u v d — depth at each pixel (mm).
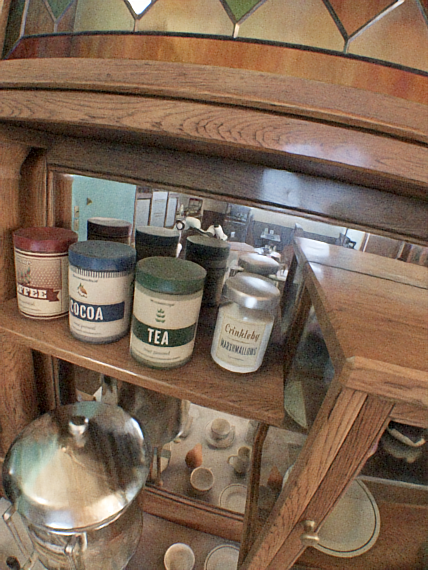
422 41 352
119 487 413
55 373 687
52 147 503
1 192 457
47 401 726
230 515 725
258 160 395
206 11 401
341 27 256
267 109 280
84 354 402
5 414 604
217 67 284
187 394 377
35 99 329
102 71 307
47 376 693
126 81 298
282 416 359
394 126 256
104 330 429
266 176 445
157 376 390
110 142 479
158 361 400
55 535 369
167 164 471
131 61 298
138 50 439
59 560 404
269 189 451
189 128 305
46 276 436
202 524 754
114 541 434
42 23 376
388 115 265
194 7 402
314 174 425
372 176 304
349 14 363
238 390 394
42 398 727
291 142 289
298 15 378
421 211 412
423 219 415
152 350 394
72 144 494
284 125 286
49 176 526
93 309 410
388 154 273
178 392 379
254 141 296
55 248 429
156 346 391
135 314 397
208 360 449
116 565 475
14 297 535
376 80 385
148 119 311
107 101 313
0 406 599
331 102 273
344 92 267
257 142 296
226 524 732
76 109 323
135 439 500
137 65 298
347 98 268
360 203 428
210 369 428
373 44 370
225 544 732
